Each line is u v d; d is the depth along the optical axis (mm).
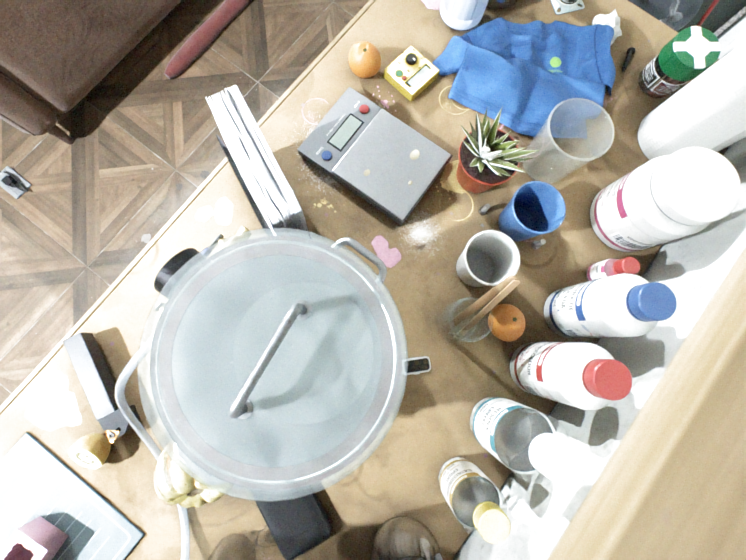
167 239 571
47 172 1472
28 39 1123
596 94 602
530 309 568
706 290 448
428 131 607
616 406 447
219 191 584
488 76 592
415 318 562
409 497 524
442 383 549
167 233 572
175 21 1586
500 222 574
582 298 469
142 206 1463
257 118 1527
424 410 542
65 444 524
